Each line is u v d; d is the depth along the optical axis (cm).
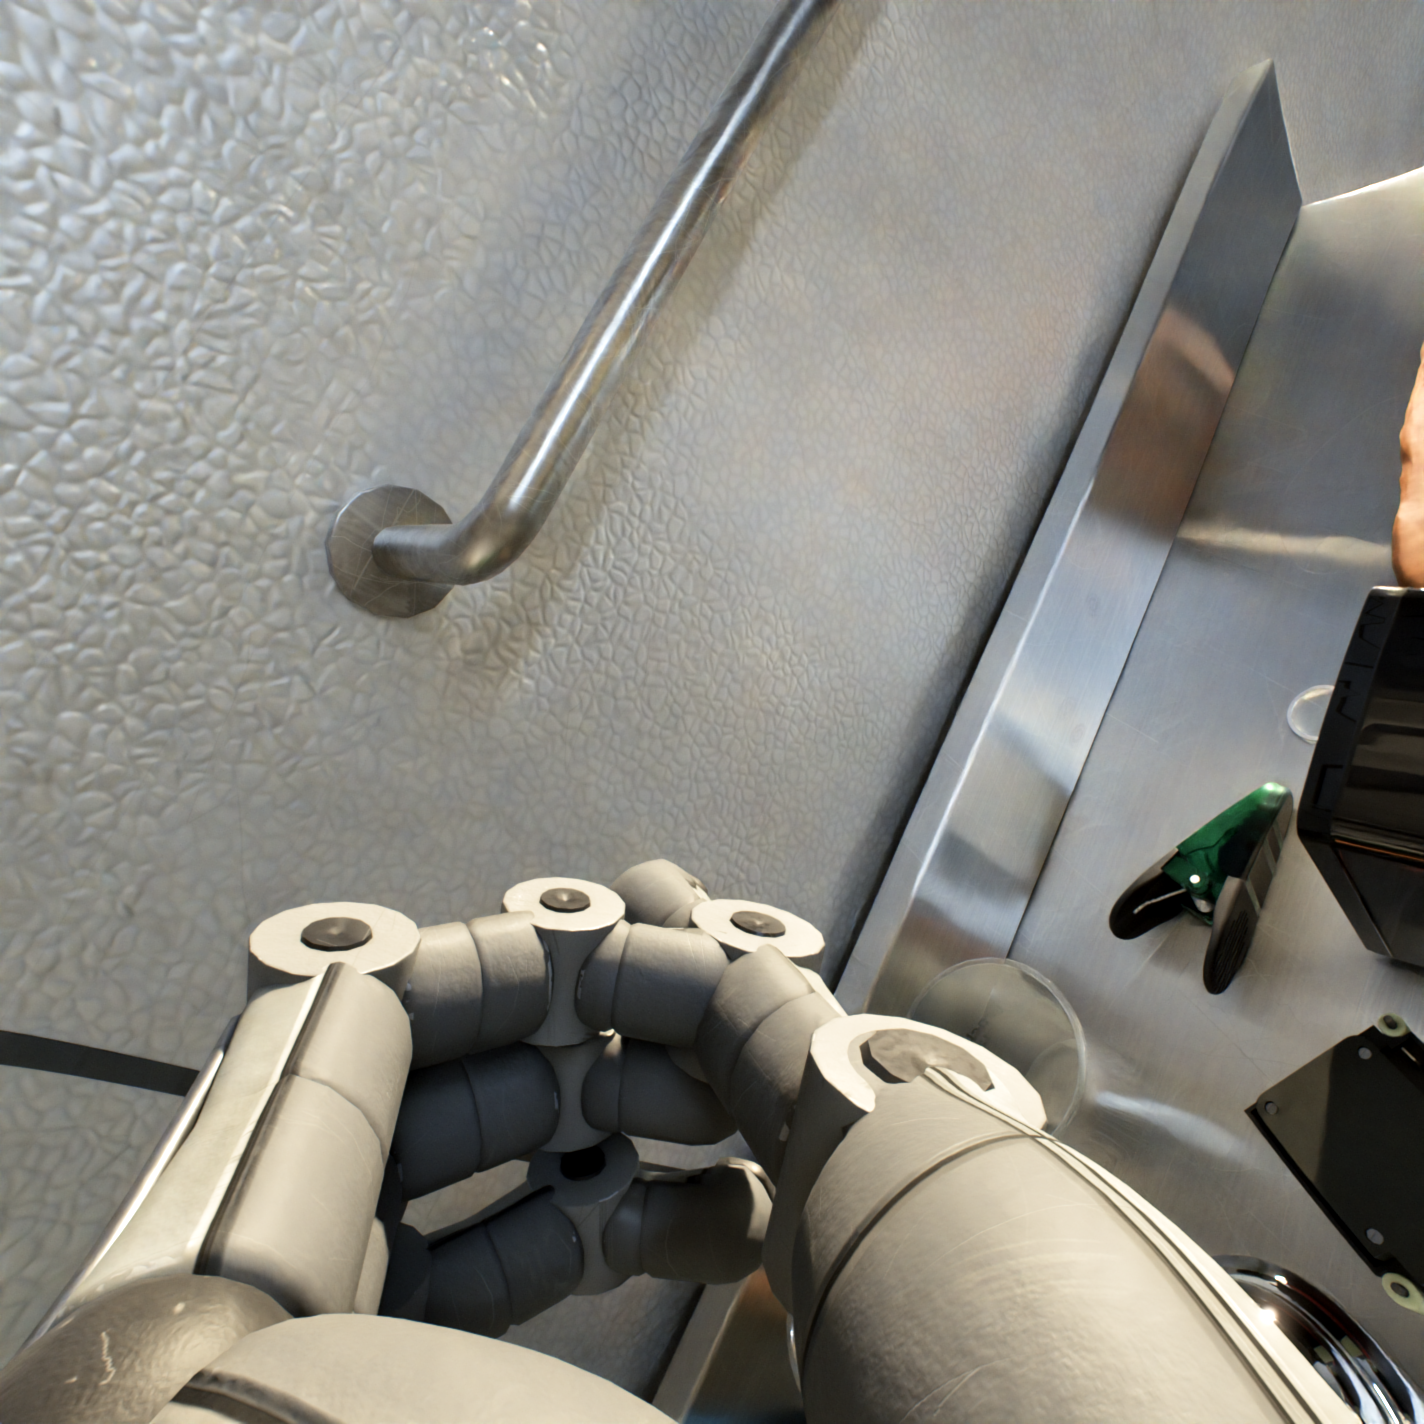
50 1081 23.7
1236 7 54.0
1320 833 27.9
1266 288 56.0
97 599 22.7
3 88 20.5
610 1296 37.8
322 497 25.8
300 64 23.7
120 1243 5.8
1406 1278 30.1
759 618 37.2
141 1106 25.2
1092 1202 5.5
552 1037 10.9
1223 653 47.7
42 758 22.5
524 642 30.5
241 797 25.7
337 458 25.9
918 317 40.5
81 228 21.4
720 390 34.1
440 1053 9.9
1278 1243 35.1
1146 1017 42.1
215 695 24.9
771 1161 8.9
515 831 31.5
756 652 37.4
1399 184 53.8
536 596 30.6
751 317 34.5
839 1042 8.6
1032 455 47.7
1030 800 46.9
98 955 23.9
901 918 41.5
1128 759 48.5
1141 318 48.7
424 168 26.1
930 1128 6.7
